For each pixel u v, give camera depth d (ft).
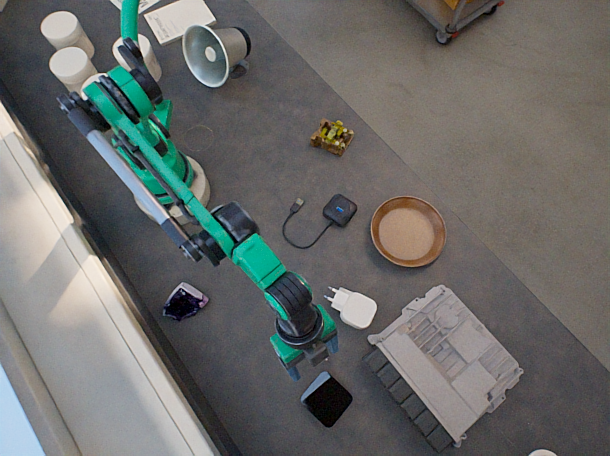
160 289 2.602
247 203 2.810
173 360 2.275
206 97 3.116
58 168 2.891
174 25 3.329
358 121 3.041
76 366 1.949
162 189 2.415
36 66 3.218
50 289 2.078
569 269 5.681
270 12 7.325
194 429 1.854
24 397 1.792
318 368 2.437
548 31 7.170
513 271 5.672
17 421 1.701
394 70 6.877
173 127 3.023
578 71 6.868
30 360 1.947
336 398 2.340
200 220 1.476
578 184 6.137
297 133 3.005
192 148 2.961
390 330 2.488
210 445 1.861
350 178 2.877
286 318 1.406
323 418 2.303
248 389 2.396
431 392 2.266
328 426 2.289
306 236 2.727
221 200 2.818
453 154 6.317
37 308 2.044
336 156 2.938
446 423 2.205
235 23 3.372
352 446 2.292
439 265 2.657
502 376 2.316
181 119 3.047
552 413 2.351
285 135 2.999
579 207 6.007
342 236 2.727
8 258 2.135
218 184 2.860
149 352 1.974
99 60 3.239
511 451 2.283
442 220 2.677
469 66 6.906
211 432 2.082
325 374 2.385
